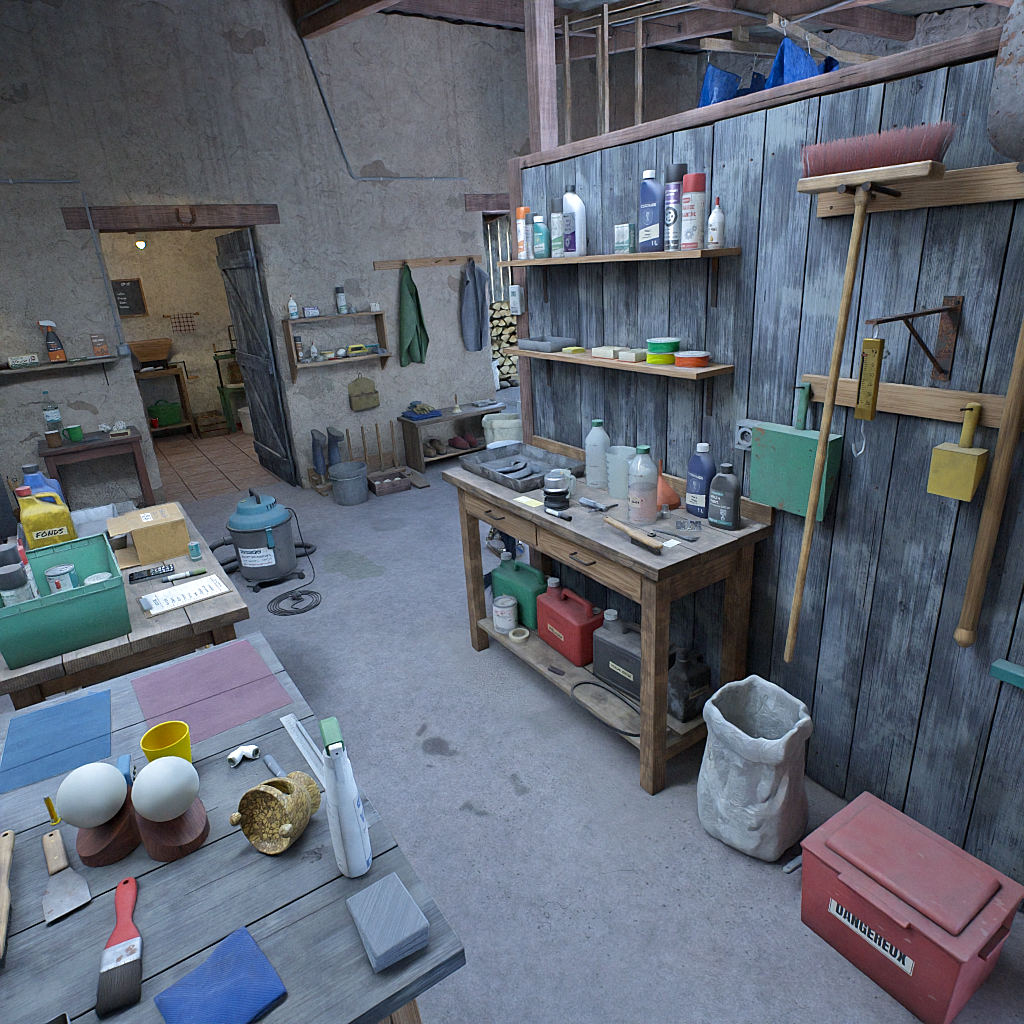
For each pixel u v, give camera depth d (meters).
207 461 6.562
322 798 1.227
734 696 2.056
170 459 6.725
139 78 4.242
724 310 2.060
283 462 5.543
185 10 4.281
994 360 1.495
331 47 4.795
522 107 5.711
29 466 2.337
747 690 2.055
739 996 1.603
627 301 2.392
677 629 2.592
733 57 6.265
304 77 4.750
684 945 1.728
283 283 5.032
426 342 5.750
